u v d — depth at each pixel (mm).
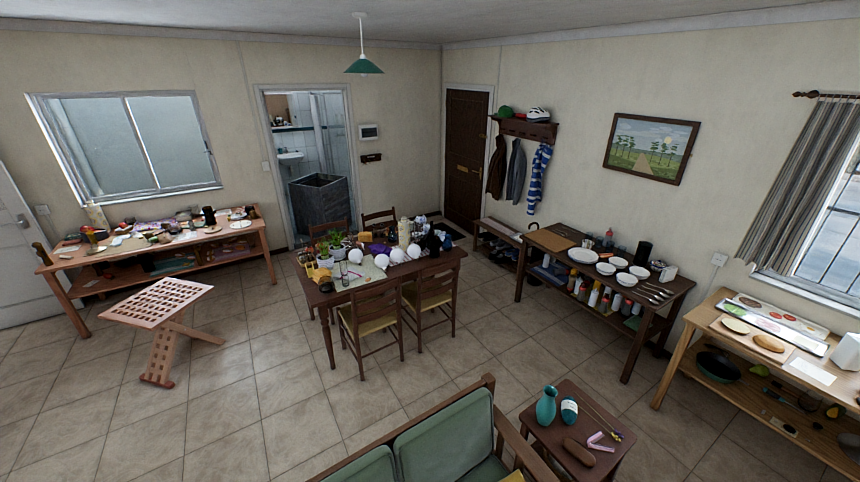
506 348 2935
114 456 2089
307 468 2037
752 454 2137
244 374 2659
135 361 2766
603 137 2886
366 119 4369
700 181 2351
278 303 3469
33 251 3004
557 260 3511
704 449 2162
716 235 2343
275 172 3999
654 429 2281
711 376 2131
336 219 4863
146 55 3041
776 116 1955
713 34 2112
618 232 2968
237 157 3736
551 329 3157
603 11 2013
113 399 2448
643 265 2687
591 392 2540
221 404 2420
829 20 1712
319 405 2420
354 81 4108
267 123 3768
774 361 1749
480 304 3485
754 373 2186
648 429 2280
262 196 4032
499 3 1806
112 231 3286
